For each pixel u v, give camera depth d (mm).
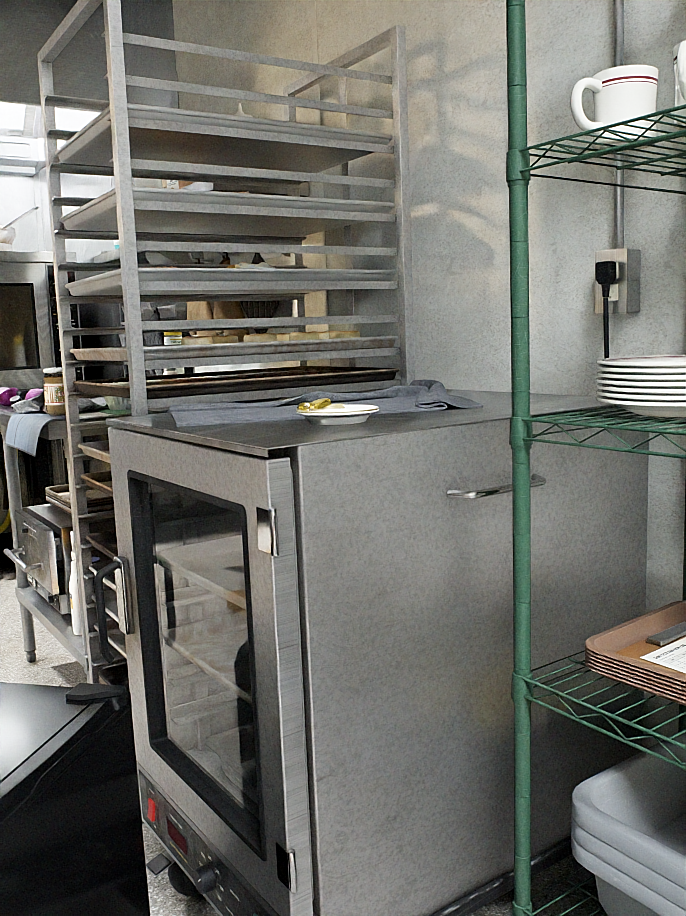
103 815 1201
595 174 1544
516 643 1191
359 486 1089
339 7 2140
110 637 2015
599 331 1579
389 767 1169
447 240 1903
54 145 1896
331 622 1084
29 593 2720
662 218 1438
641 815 1302
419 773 1204
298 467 1035
